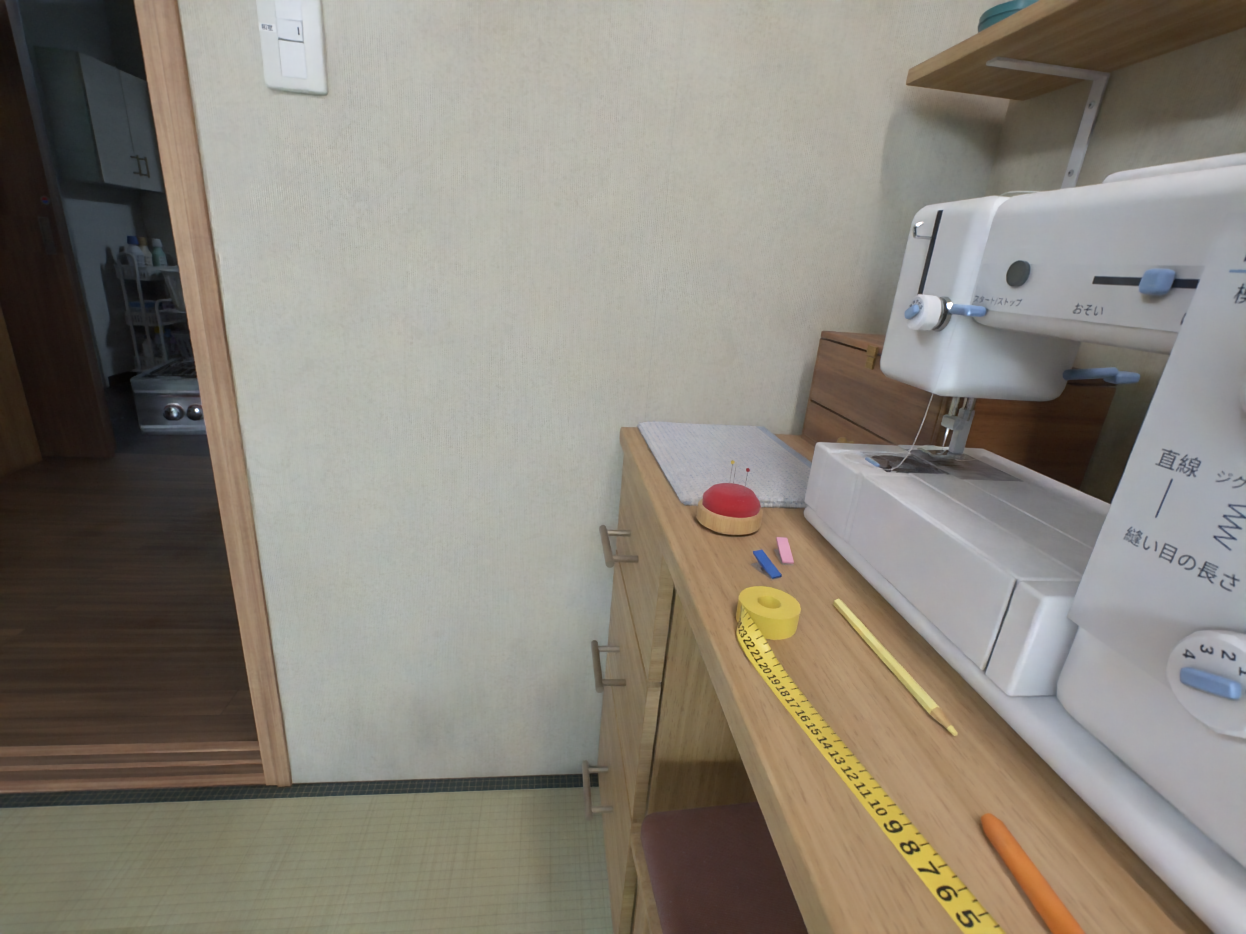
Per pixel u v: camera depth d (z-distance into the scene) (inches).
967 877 9.51
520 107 28.91
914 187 32.35
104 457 95.05
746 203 31.65
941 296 17.23
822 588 18.10
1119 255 12.18
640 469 27.37
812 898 9.27
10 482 84.48
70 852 35.85
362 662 38.85
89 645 53.43
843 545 19.48
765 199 31.68
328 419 33.10
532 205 30.49
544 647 40.06
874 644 15.13
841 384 30.45
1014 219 14.97
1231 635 8.64
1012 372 17.35
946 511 15.80
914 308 16.85
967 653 13.63
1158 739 9.98
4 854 35.43
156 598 60.98
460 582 37.62
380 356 32.24
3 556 66.15
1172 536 9.86
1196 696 8.98
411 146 28.96
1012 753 12.18
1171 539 9.87
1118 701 10.68
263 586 36.10
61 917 32.48
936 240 17.54
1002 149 31.73
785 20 28.91
